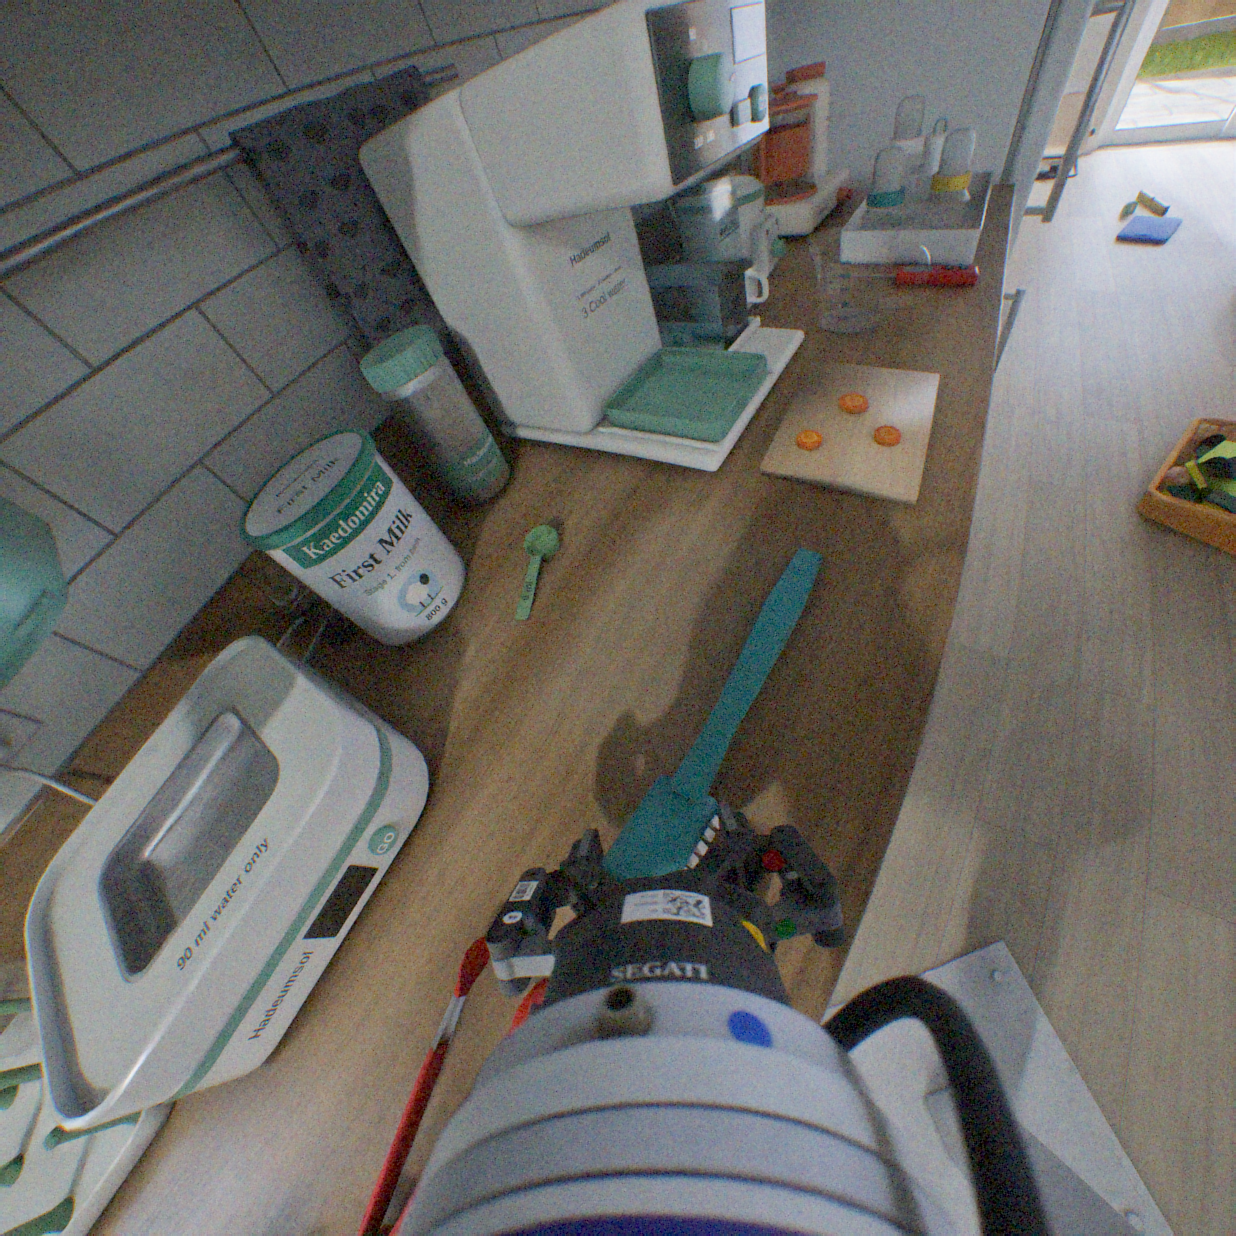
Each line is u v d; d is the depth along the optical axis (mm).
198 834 273
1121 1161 541
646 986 80
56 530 292
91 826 274
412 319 431
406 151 283
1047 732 948
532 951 153
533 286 345
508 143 247
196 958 200
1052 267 2048
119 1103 162
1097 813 828
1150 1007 637
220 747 308
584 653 357
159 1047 173
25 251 209
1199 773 800
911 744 255
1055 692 989
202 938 206
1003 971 729
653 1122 50
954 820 914
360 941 270
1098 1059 623
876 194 562
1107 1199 524
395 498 343
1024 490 1334
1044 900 778
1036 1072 633
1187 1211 497
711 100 208
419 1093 196
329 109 301
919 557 323
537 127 231
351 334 442
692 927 112
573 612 382
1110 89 2580
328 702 268
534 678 356
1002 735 978
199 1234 189
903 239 570
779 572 351
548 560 423
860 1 639
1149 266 1852
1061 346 1675
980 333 459
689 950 102
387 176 309
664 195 238
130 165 259
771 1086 56
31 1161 223
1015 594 1157
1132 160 2653
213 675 332
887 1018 75
